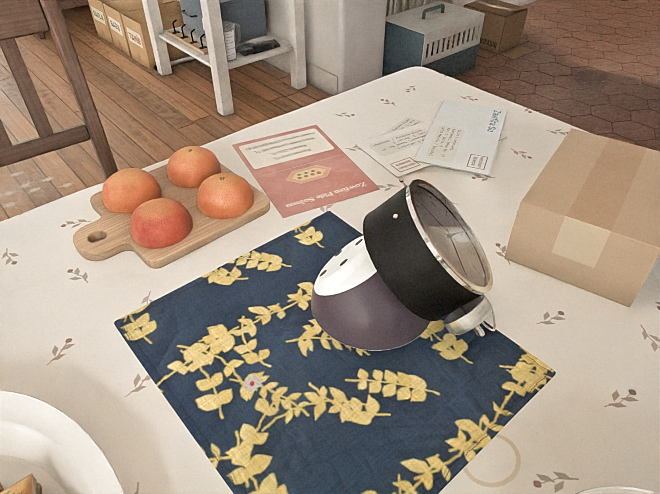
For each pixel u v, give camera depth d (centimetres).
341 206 69.9
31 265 61.4
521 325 54.2
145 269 60.8
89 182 207.9
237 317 55.1
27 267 61.2
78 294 57.8
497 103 93.1
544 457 43.4
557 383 48.9
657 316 55.1
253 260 61.8
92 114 110.3
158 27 270.8
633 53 307.8
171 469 42.8
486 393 48.0
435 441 44.4
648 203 56.0
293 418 46.1
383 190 72.8
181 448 44.2
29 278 59.8
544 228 56.5
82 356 51.4
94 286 58.8
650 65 294.2
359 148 81.4
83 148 227.9
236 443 44.4
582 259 55.9
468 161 77.3
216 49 229.2
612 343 52.4
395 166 76.7
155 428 45.6
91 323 54.7
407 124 86.9
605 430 45.2
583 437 44.8
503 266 61.0
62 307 56.4
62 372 50.0
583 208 55.4
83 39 329.4
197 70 291.6
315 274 59.9
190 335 53.3
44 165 217.5
